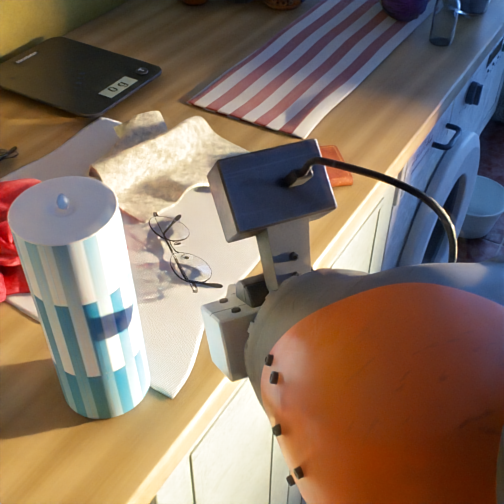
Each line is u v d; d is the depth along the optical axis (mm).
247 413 791
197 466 700
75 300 496
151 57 1105
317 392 272
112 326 529
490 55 1327
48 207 486
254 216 407
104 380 563
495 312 274
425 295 283
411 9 1154
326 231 791
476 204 2264
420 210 1249
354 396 255
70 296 492
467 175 1458
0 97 1004
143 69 1031
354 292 315
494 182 2207
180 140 867
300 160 420
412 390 245
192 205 822
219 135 938
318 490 270
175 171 864
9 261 703
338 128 956
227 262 748
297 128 943
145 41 1148
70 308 501
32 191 499
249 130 948
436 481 232
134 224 794
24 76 1015
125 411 601
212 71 1073
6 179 854
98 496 545
